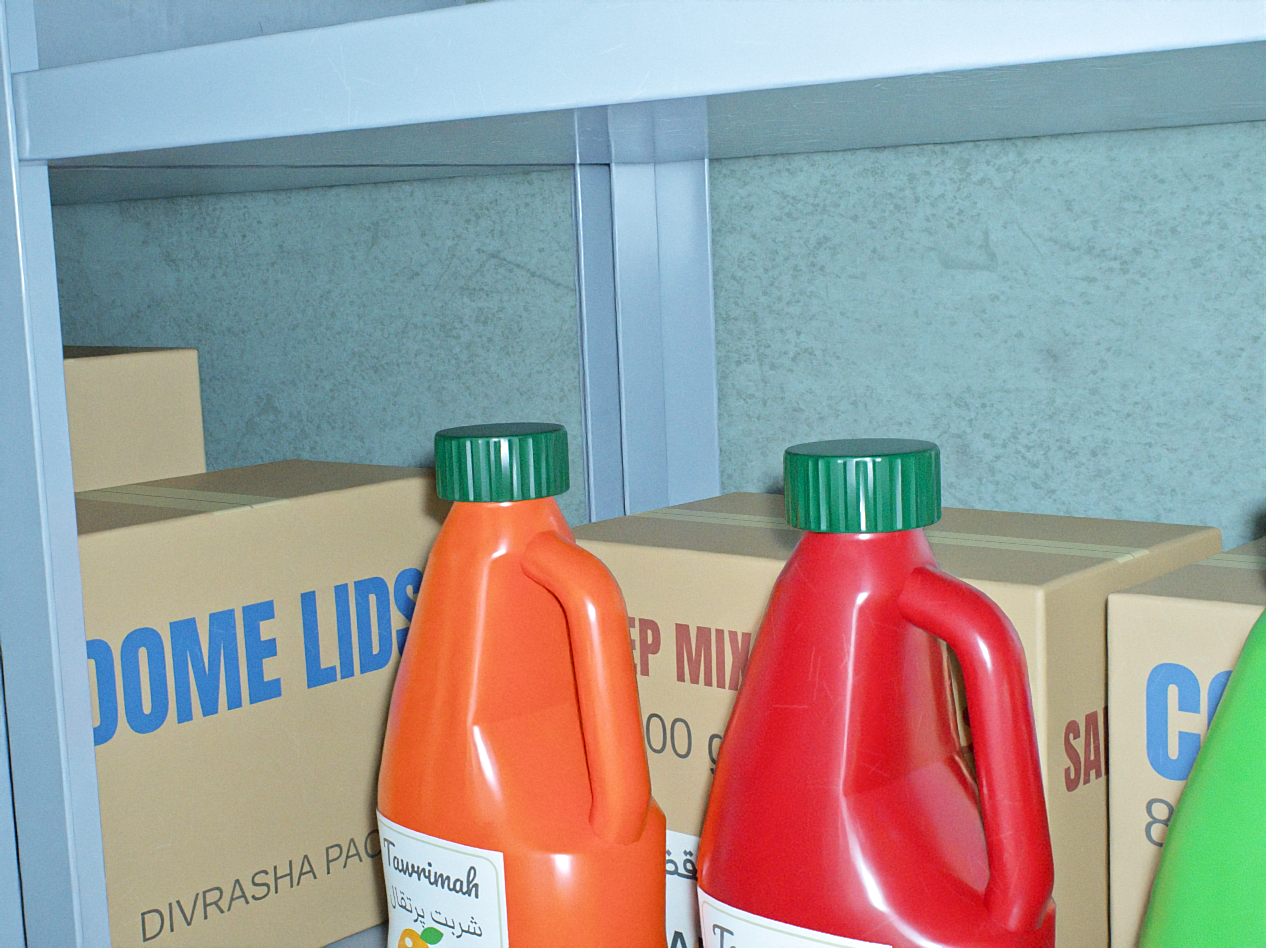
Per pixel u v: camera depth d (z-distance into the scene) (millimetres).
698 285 951
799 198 917
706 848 636
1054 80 466
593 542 801
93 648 818
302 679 905
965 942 580
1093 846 701
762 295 939
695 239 948
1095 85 492
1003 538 763
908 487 593
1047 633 666
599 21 482
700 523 835
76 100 628
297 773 906
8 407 670
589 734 685
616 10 478
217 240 1205
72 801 718
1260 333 780
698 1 461
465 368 1078
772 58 449
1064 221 830
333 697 921
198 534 857
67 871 684
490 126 561
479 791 692
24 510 672
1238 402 790
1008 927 587
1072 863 690
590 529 831
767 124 619
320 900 922
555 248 1022
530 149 732
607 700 682
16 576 681
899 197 882
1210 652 627
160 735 845
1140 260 810
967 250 862
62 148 637
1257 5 374
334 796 925
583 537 811
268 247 1174
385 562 944
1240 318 785
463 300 1072
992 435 866
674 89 469
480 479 694
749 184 935
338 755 925
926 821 604
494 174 1044
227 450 1226
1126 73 452
